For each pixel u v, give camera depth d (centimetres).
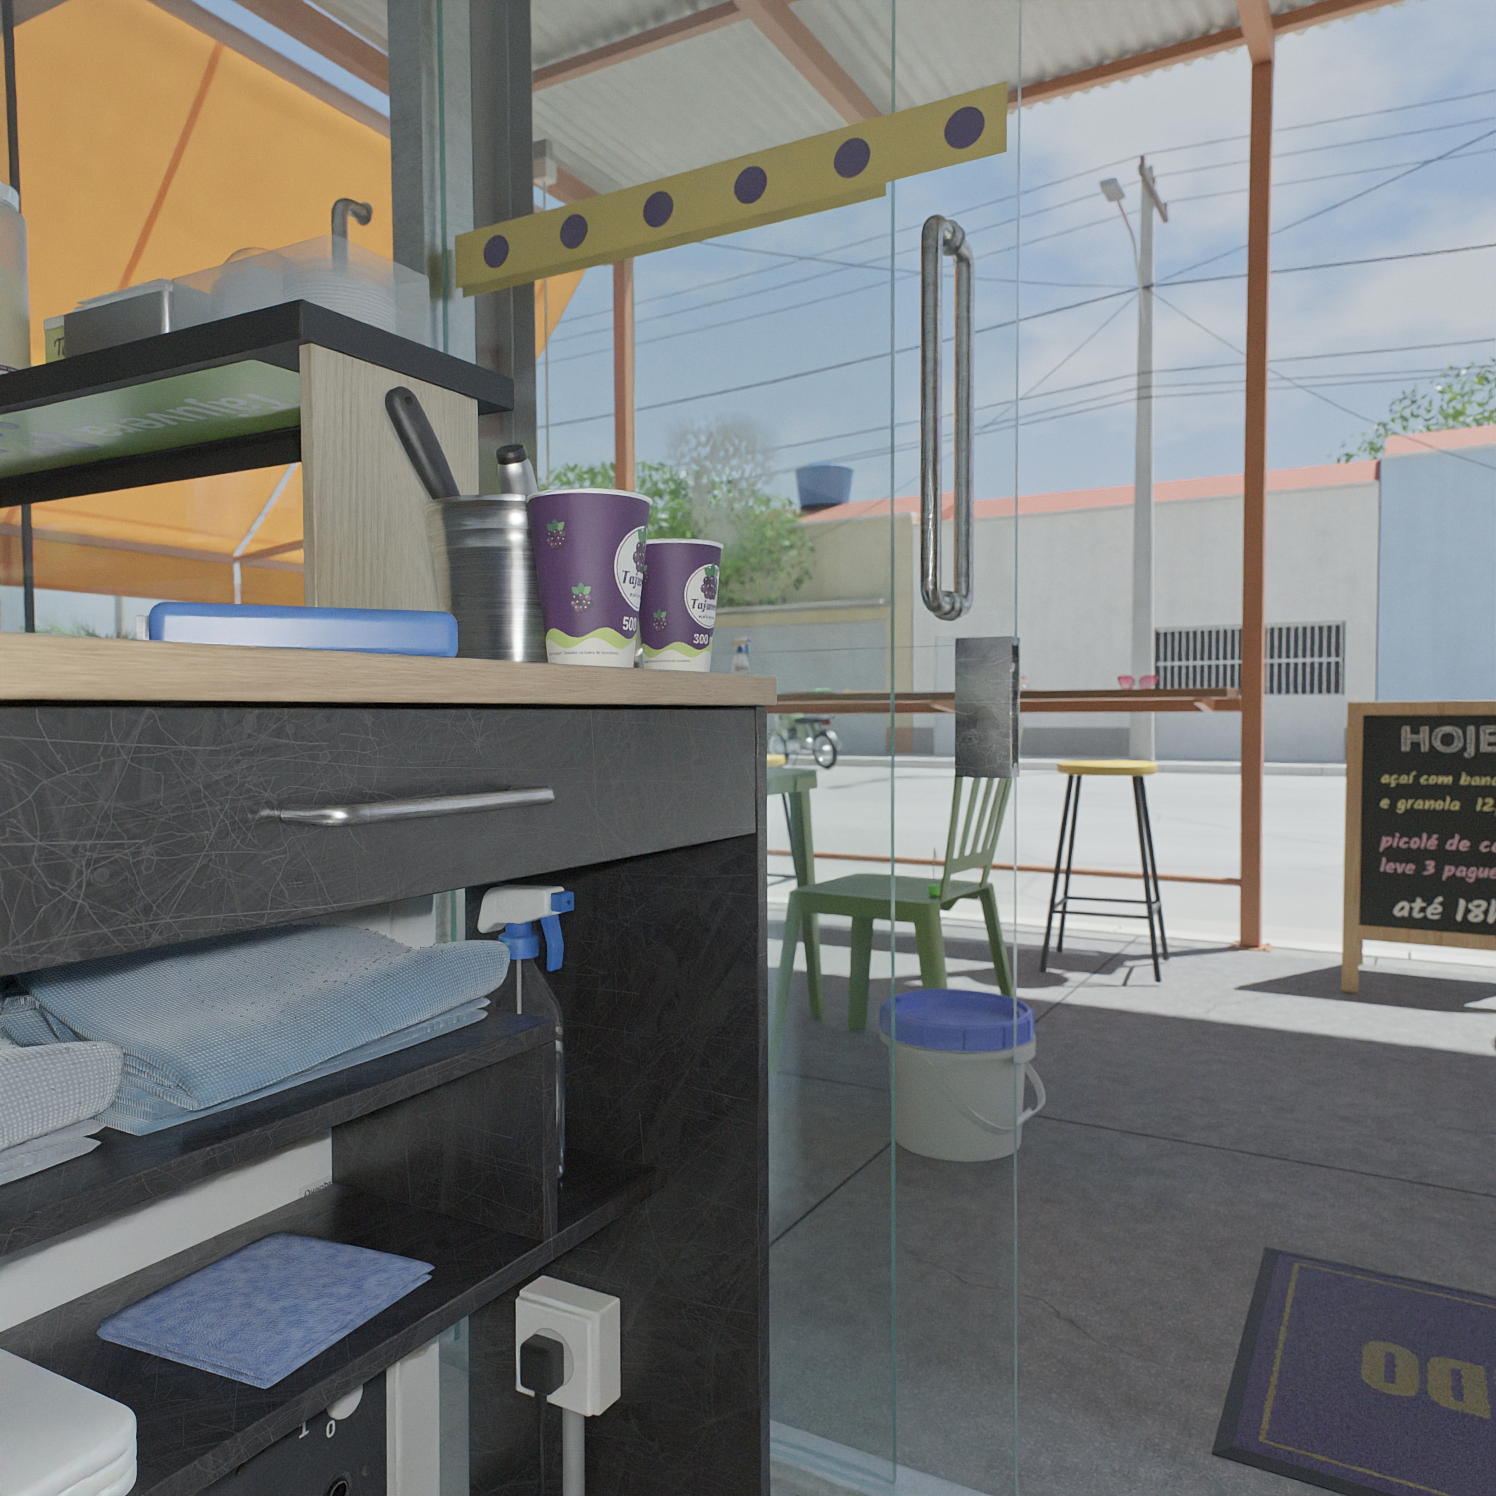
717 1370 99.6
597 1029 104.9
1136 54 437.5
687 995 100.0
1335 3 404.0
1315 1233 194.4
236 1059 66.9
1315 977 379.9
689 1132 100.3
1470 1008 340.8
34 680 44.6
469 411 110.6
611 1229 104.8
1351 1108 255.1
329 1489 100.9
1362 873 364.6
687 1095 100.3
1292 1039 308.3
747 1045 97.2
